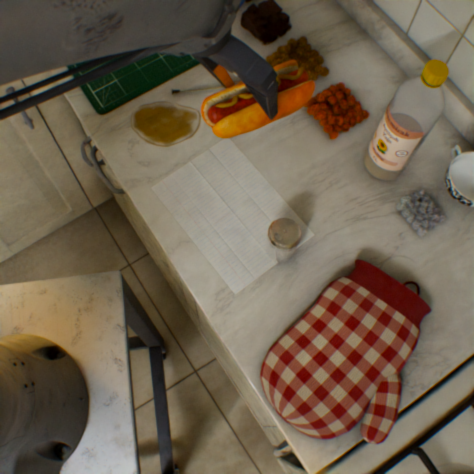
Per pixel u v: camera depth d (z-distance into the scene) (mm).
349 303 792
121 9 266
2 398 520
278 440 1229
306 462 756
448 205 898
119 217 1872
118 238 1844
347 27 1040
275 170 926
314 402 750
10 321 893
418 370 800
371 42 1026
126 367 864
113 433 827
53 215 1669
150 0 272
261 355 814
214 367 1684
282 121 961
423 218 879
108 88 990
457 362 803
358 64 1006
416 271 857
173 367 1686
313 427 739
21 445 683
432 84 685
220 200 907
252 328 829
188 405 1643
